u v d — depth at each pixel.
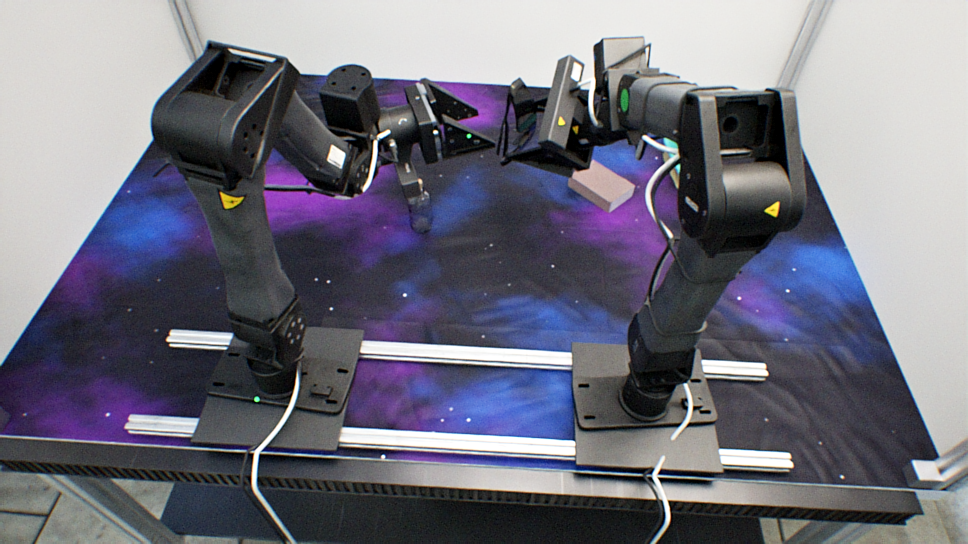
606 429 0.788
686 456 0.769
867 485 0.779
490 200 1.106
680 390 0.820
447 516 1.297
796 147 0.497
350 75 0.778
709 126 0.489
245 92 0.546
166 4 1.208
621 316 0.944
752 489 0.774
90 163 1.015
